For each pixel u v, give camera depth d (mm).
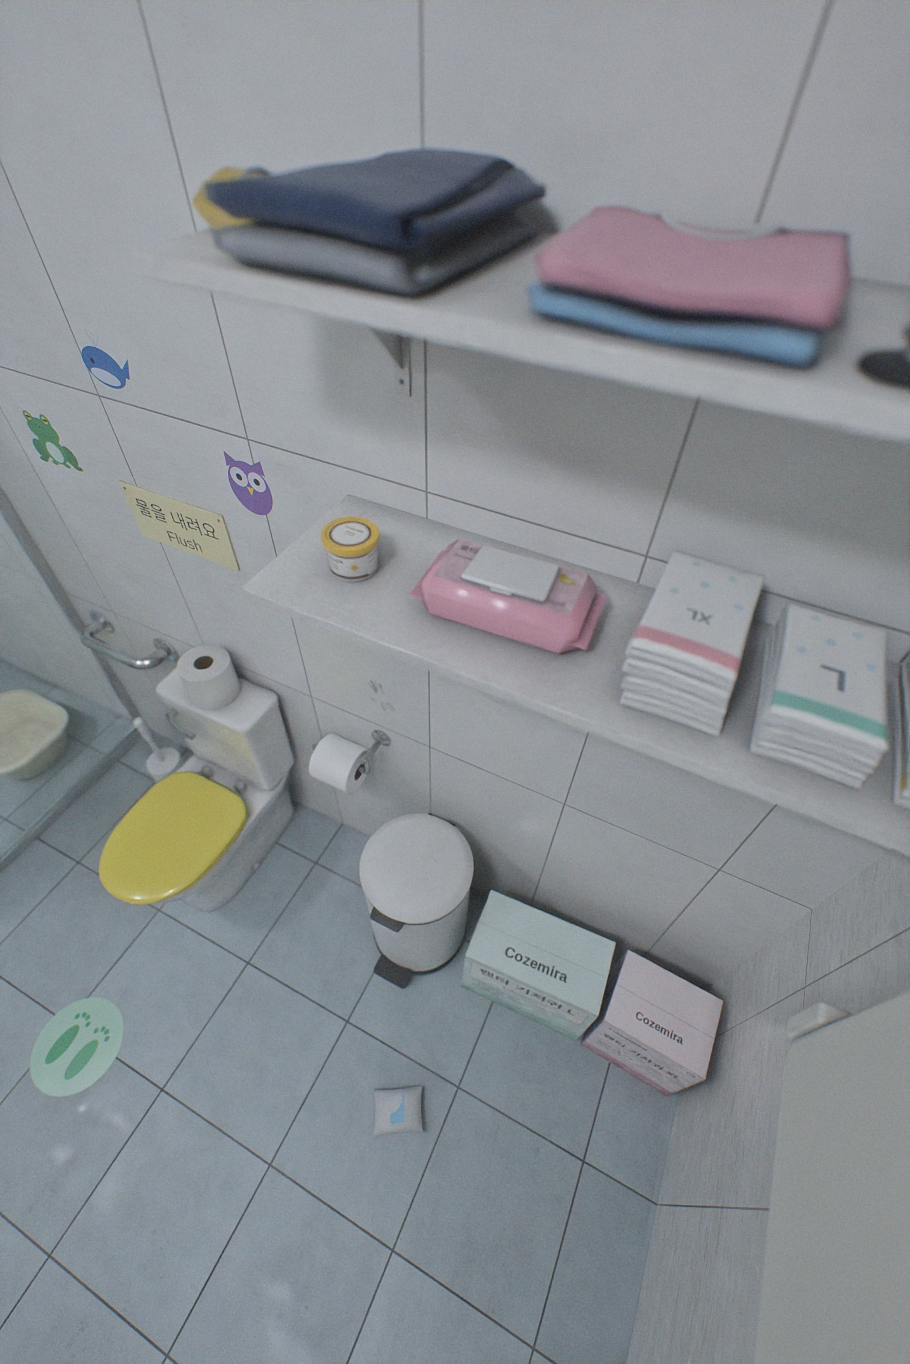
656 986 1267
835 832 889
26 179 742
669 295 335
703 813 996
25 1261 1152
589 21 436
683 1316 941
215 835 1392
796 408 336
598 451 653
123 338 850
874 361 334
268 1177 1244
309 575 737
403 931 1274
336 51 514
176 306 771
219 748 1441
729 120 438
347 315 418
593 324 366
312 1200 1222
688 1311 932
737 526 641
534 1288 1147
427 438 738
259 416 836
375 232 370
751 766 567
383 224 367
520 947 1312
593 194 503
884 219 437
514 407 661
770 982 1096
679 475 631
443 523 818
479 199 431
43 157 710
